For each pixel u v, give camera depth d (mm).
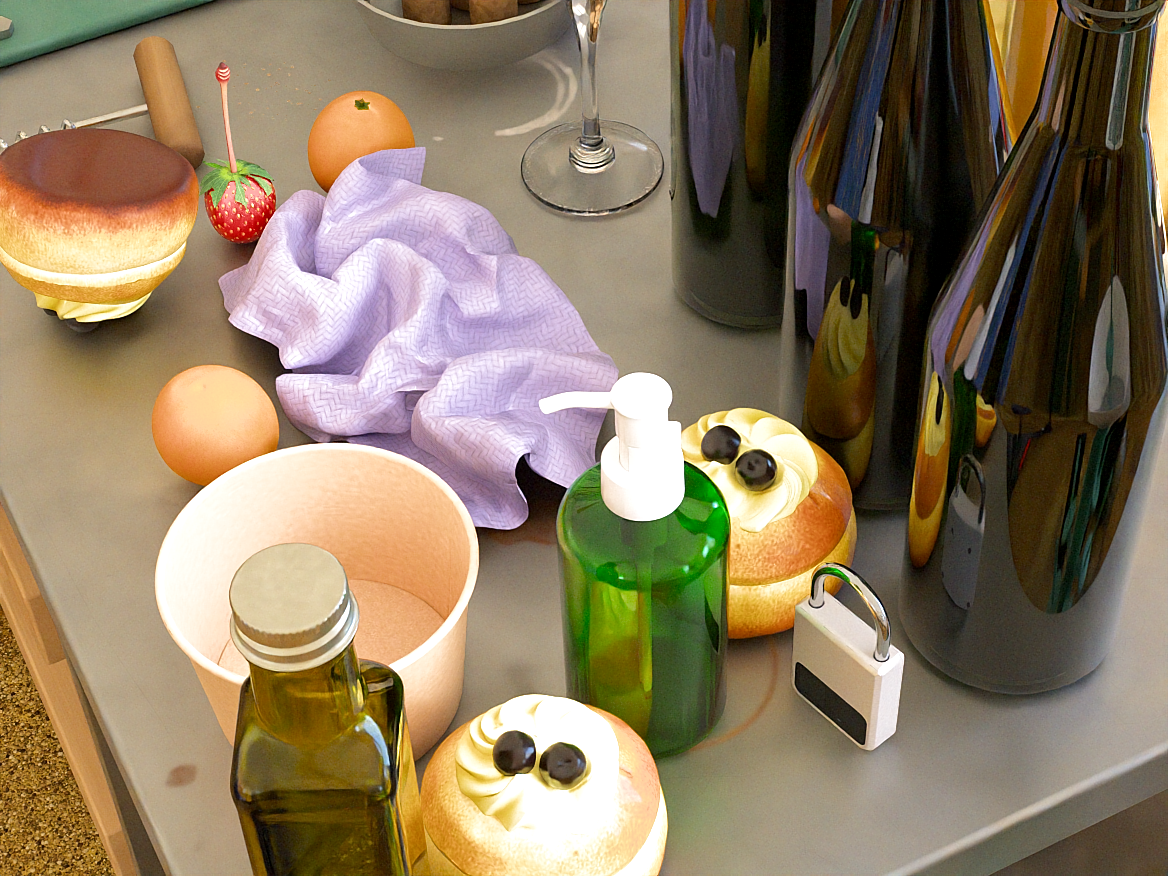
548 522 906
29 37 1122
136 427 949
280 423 948
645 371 962
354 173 962
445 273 964
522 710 761
